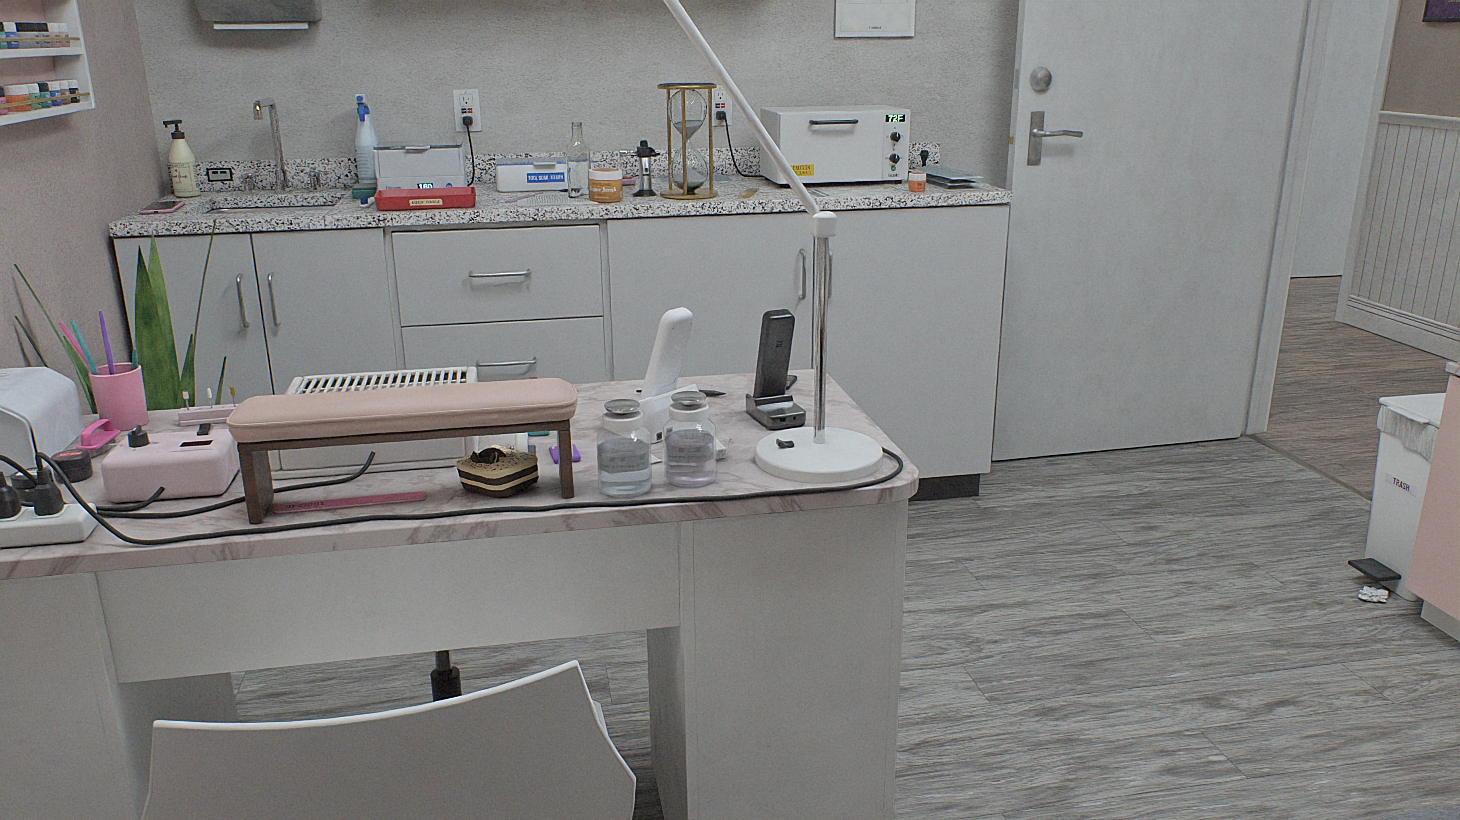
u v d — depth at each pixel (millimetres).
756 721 1513
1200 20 3224
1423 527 2490
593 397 1754
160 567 1317
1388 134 4834
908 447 3112
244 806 889
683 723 1513
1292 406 4037
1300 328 5078
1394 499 2671
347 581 1366
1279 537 3002
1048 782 2034
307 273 2661
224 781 877
